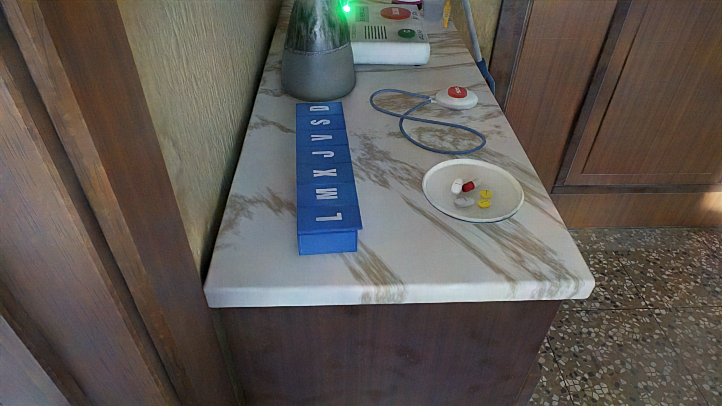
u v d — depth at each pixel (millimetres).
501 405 497
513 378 462
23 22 152
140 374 272
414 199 424
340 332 399
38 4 152
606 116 1291
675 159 1399
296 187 394
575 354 1212
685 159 1400
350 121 528
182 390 303
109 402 291
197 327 319
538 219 407
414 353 425
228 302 348
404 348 419
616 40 1148
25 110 164
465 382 463
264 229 389
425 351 424
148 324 257
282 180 441
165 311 261
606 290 1379
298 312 379
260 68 672
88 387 279
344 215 368
